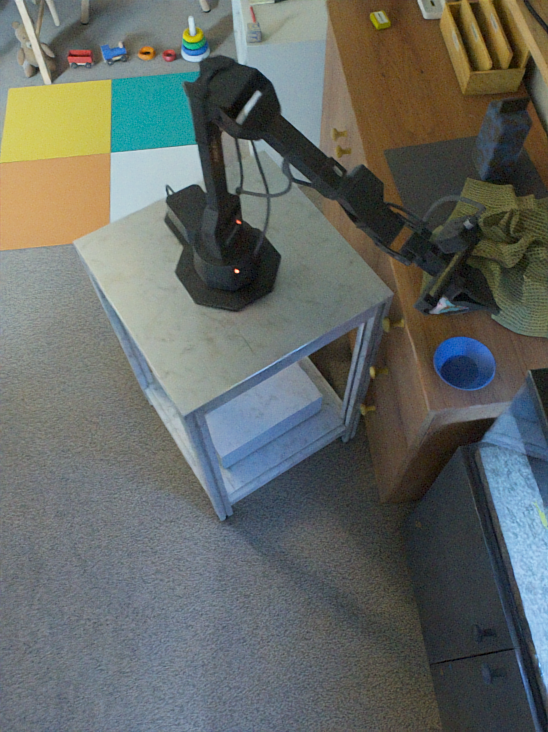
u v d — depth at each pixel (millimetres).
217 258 1176
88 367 2073
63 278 2246
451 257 928
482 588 1120
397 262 1261
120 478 1891
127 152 2528
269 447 1768
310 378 1868
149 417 1983
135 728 1582
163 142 2550
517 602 1010
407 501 1696
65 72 2775
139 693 1618
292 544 1788
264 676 1631
